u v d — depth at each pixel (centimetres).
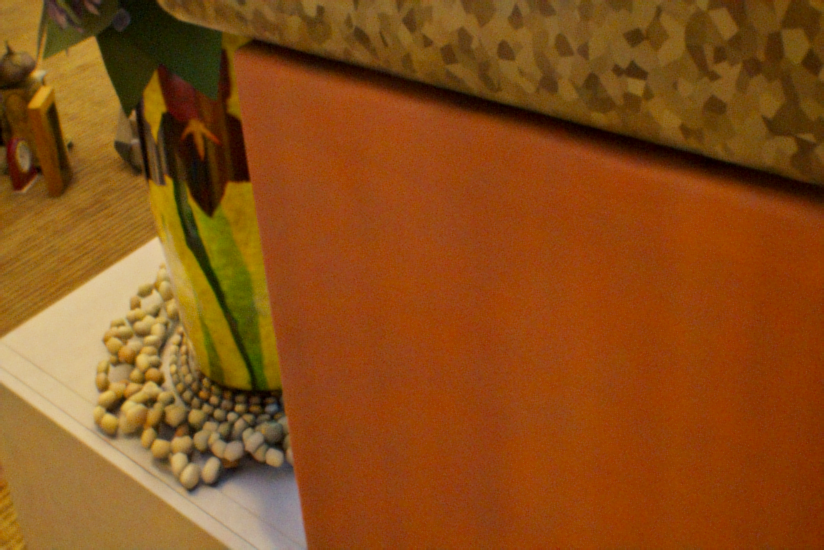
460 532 10.5
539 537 9.7
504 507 9.9
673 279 7.6
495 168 8.3
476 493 10.1
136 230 242.9
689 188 7.2
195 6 10.2
